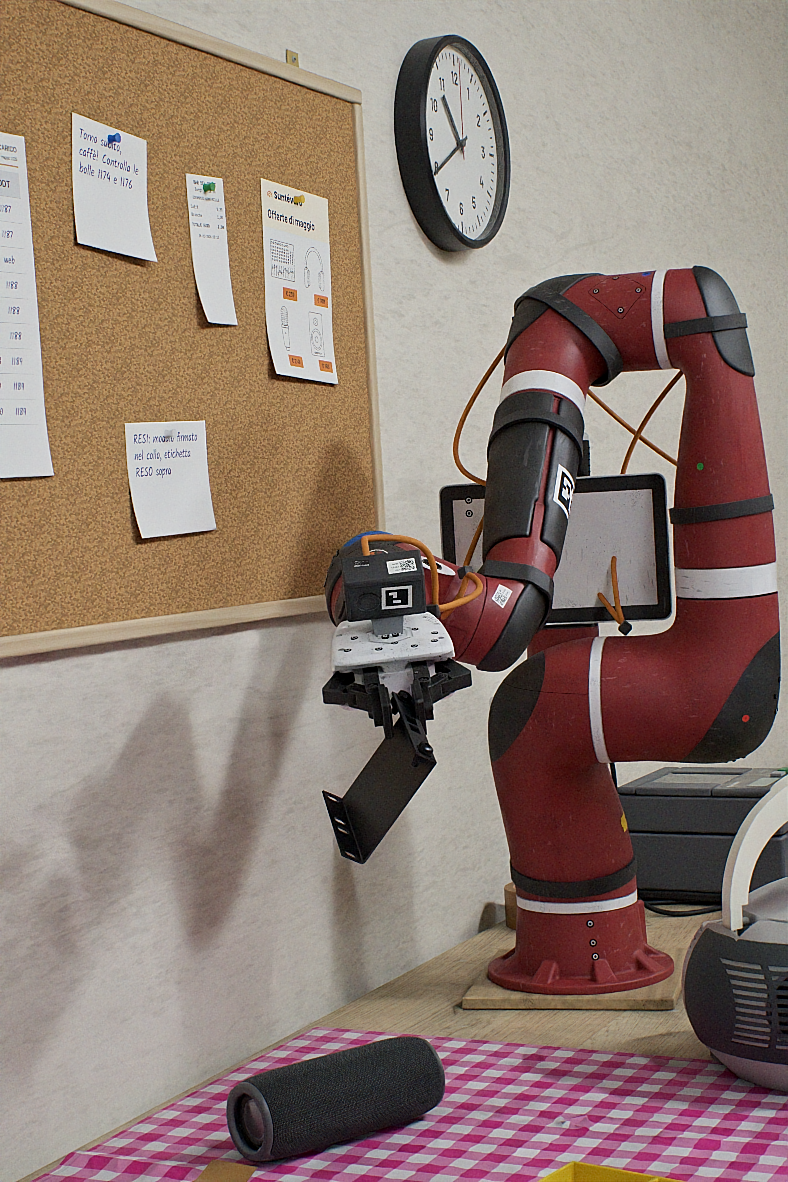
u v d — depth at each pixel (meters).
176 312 1.907
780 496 3.888
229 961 1.979
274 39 2.122
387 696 1.521
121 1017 1.807
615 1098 1.765
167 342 1.891
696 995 1.770
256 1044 2.021
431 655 1.572
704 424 1.982
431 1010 2.116
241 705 2.016
